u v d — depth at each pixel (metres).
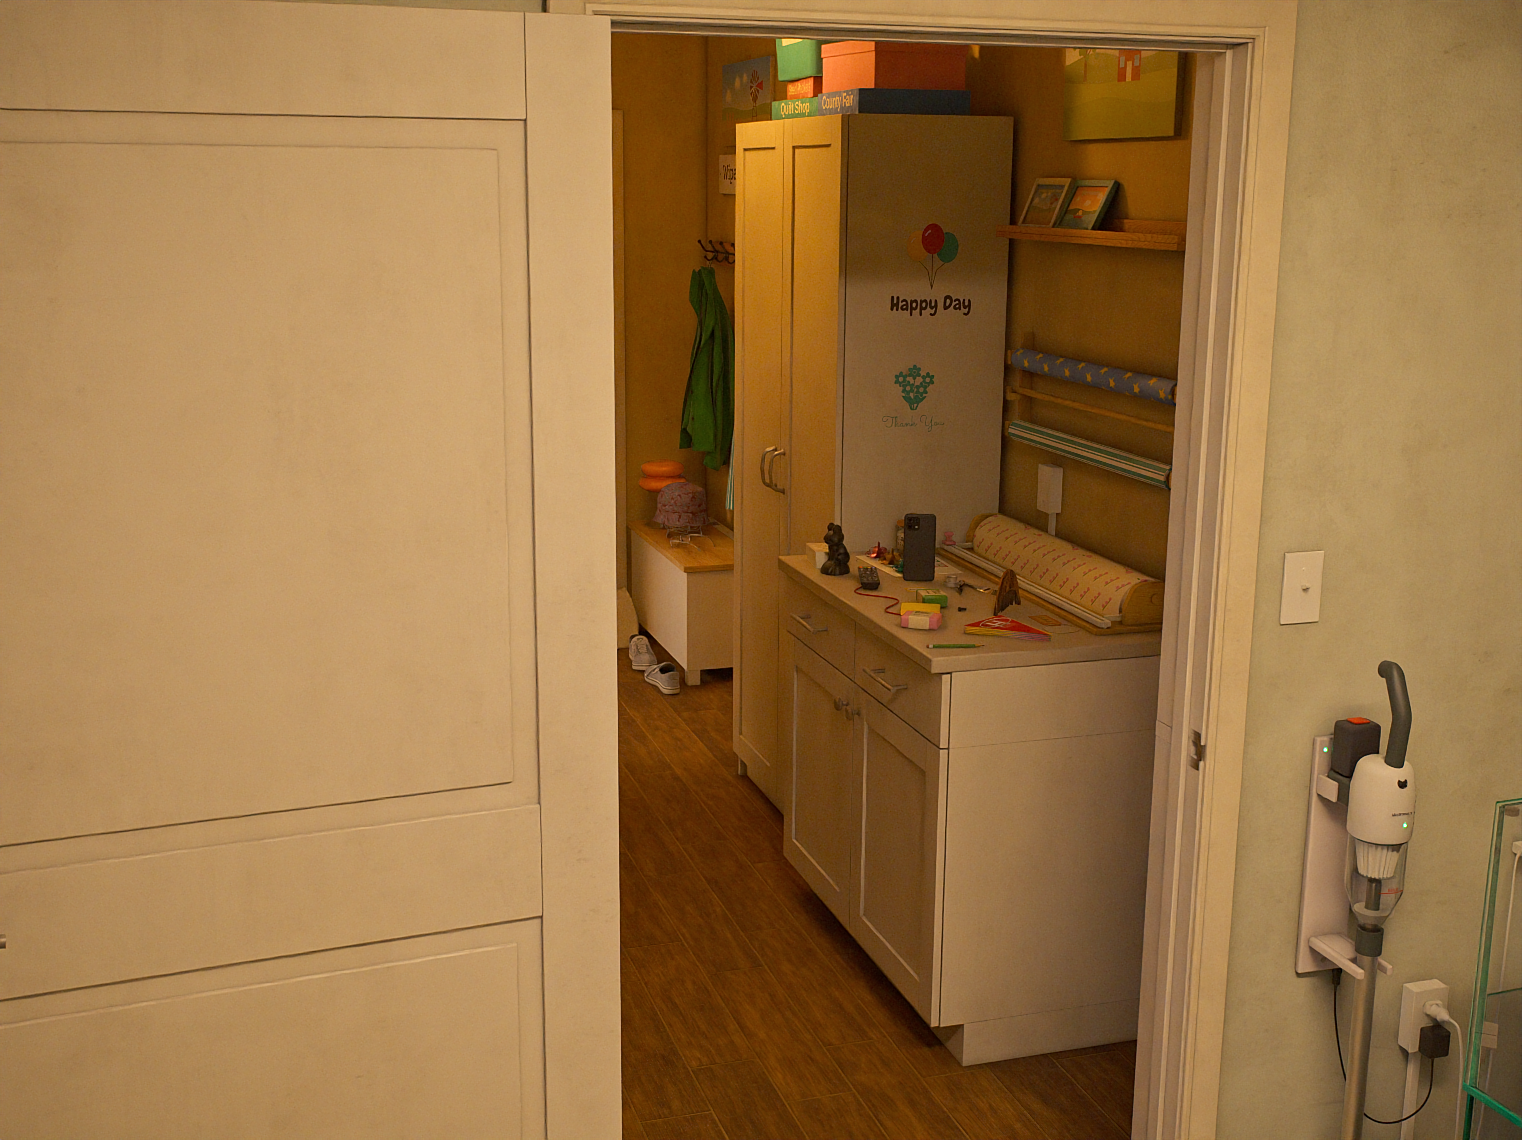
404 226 2.103
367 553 2.168
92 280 1.982
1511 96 2.659
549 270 2.180
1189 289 2.699
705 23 2.278
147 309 2.011
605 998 2.423
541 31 2.115
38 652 2.043
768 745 5.135
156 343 2.022
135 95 1.958
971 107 4.639
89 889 2.120
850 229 4.292
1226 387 2.618
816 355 4.526
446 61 2.080
